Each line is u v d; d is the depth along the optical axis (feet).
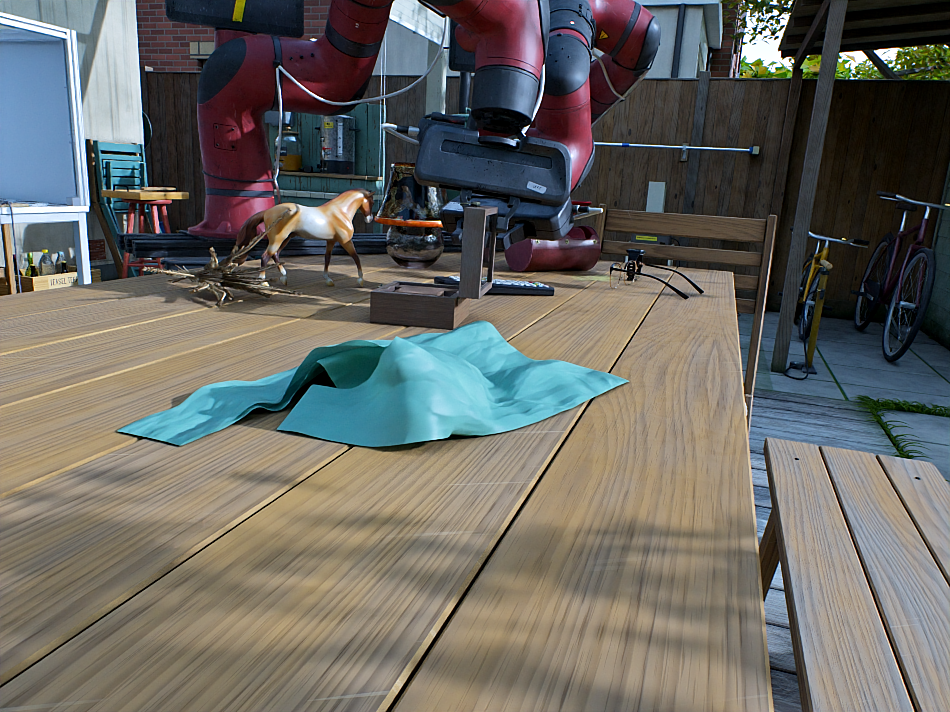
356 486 1.355
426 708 0.801
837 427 9.715
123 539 1.118
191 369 2.060
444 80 14.644
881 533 3.419
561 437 1.682
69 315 2.657
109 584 0.998
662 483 1.451
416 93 20.910
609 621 0.981
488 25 2.777
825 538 3.336
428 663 0.875
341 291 3.544
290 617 0.948
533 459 1.537
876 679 2.371
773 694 4.432
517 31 2.818
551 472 1.474
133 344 2.300
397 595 1.012
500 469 1.473
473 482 1.403
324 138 15.114
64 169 10.203
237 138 4.515
